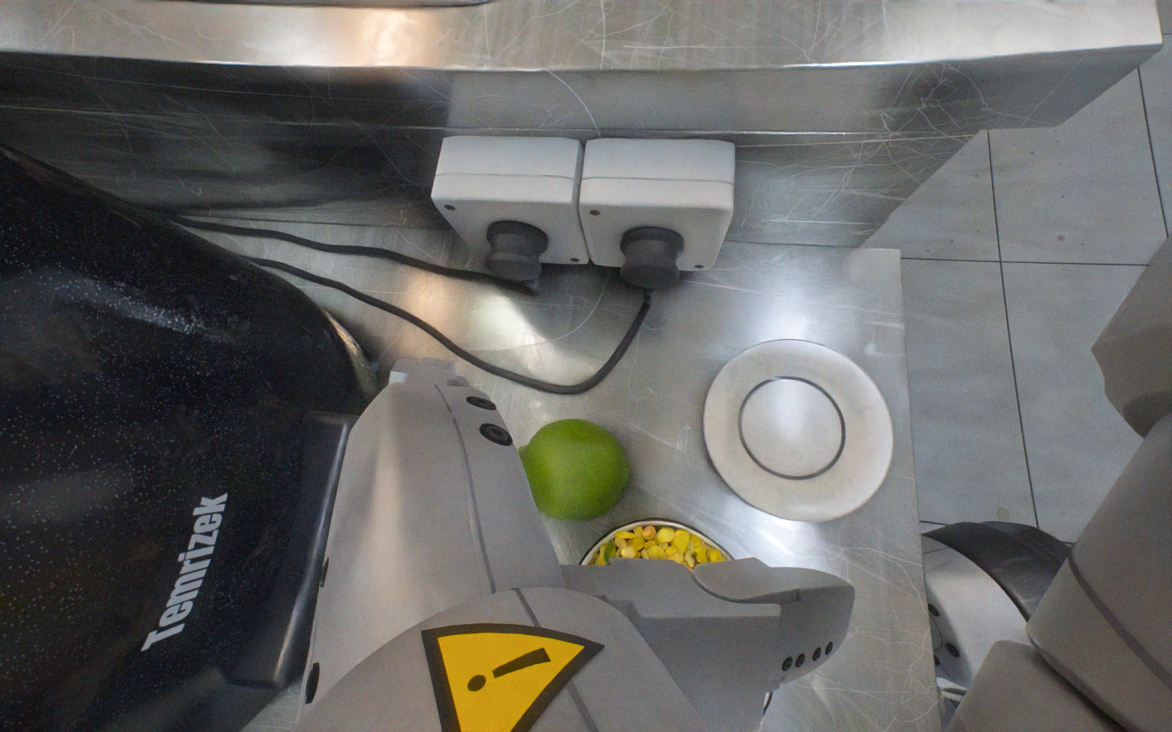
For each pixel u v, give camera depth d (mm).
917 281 1059
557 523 309
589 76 208
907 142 229
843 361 301
